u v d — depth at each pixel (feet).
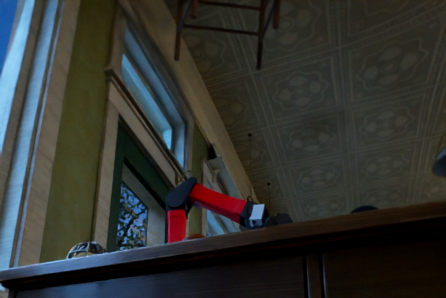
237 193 12.425
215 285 2.323
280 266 2.193
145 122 7.681
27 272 2.861
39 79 5.217
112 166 6.469
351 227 1.994
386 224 1.927
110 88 6.619
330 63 9.451
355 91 10.174
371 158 12.582
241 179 13.751
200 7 8.363
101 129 6.397
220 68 9.807
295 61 9.471
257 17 8.498
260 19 6.814
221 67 9.778
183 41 9.123
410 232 1.929
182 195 4.385
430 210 1.857
